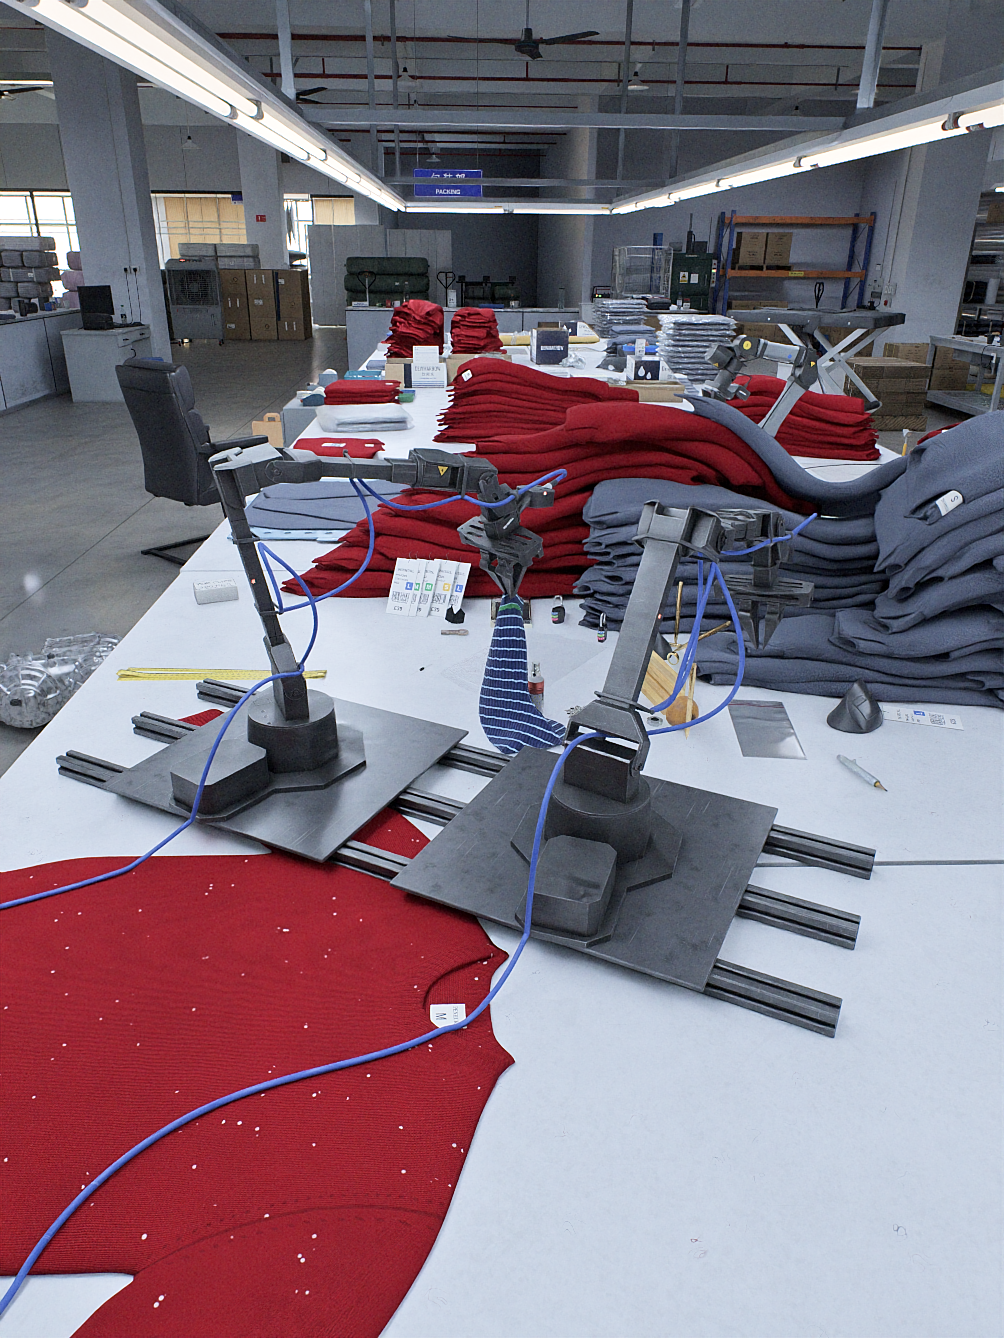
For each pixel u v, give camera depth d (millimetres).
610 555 1883
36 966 1009
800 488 1922
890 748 1492
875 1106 865
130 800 1330
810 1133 838
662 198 5984
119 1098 854
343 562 2086
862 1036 942
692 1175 798
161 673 1725
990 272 14483
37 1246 722
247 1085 869
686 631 1924
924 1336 681
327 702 1358
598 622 1931
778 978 974
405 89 15814
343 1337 669
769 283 19913
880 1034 945
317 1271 711
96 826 1270
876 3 2950
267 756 1310
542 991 995
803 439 3606
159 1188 772
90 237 10978
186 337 16493
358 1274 709
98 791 1351
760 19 10371
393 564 2073
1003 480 1529
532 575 2097
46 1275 716
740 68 15861
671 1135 834
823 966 1034
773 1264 729
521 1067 902
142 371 4718
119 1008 955
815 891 1156
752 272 18862
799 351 3170
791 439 3622
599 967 1029
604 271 19702
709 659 1698
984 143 10904
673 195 5668
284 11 2905
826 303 20117
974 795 1365
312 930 1067
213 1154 802
